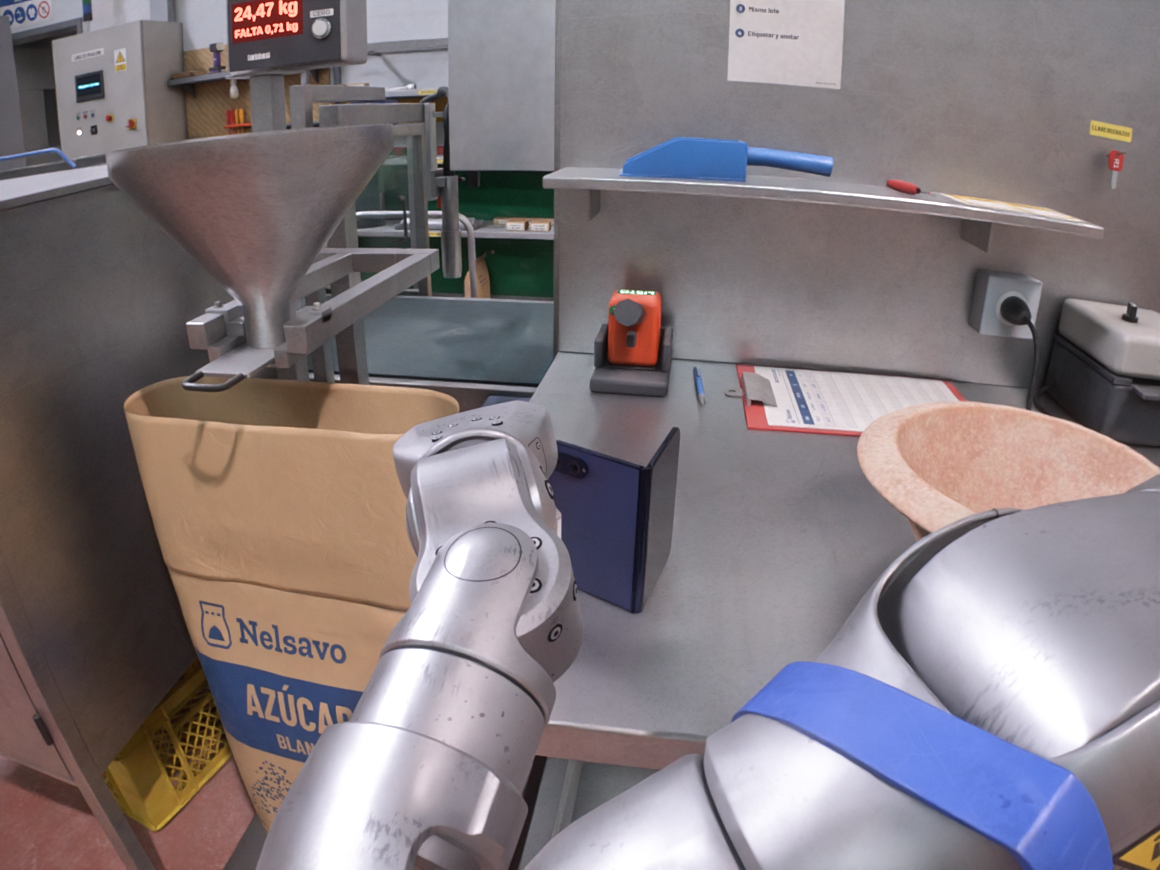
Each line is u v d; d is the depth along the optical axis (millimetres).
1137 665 102
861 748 118
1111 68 796
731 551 618
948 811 99
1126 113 816
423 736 190
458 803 182
